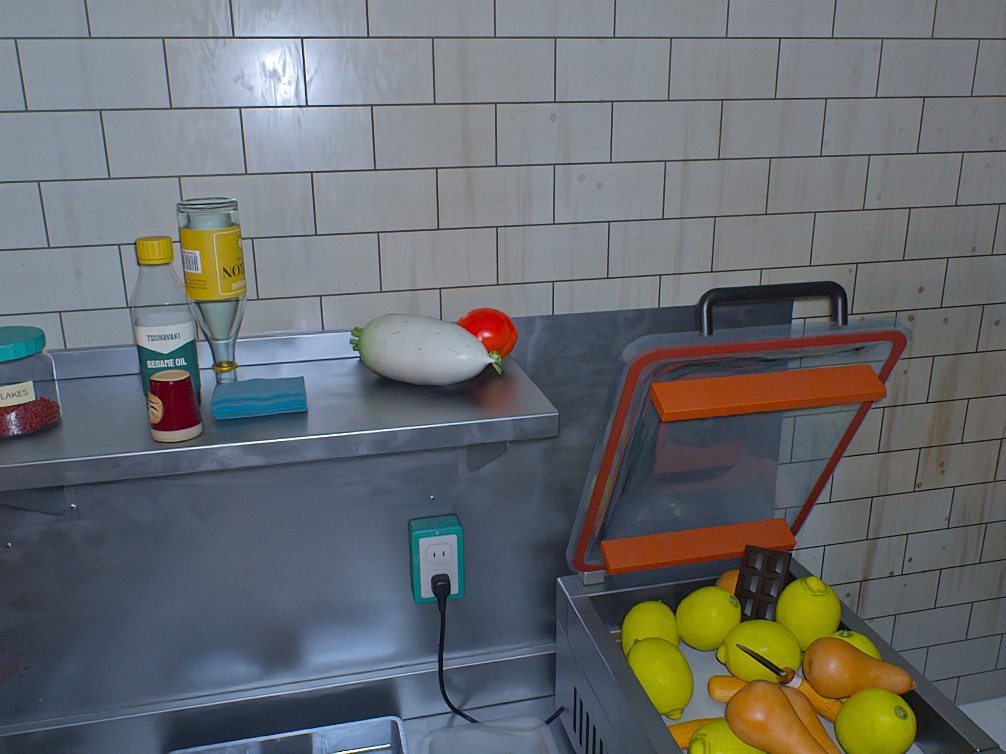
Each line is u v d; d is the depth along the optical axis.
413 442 0.920
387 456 1.208
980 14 1.217
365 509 1.223
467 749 1.260
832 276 1.285
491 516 1.272
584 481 1.290
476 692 1.334
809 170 1.227
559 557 1.318
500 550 1.292
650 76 1.137
